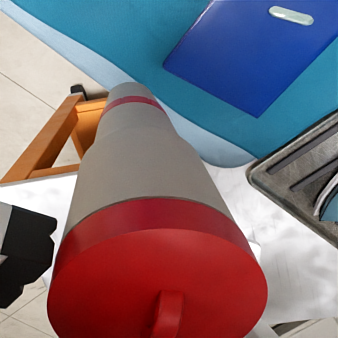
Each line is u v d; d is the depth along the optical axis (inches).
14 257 3.19
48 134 31.98
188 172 4.03
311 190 17.53
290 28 13.60
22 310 62.69
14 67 45.79
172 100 14.96
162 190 3.44
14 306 62.27
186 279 2.96
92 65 14.34
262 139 15.80
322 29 13.65
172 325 2.87
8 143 49.98
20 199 24.17
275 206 24.91
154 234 2.87
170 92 14.82
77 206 3.75
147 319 3.06
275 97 14.72
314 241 26.23
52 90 47.07
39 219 3.64
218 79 14.33
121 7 13.49
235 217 25.21
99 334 3.14
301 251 26.58
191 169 4.17
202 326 3.17
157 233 2.87
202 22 13.43
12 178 24.72
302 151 16.48
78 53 14.14
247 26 13.53
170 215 3.04
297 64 14.17
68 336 3.19
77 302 3.01
